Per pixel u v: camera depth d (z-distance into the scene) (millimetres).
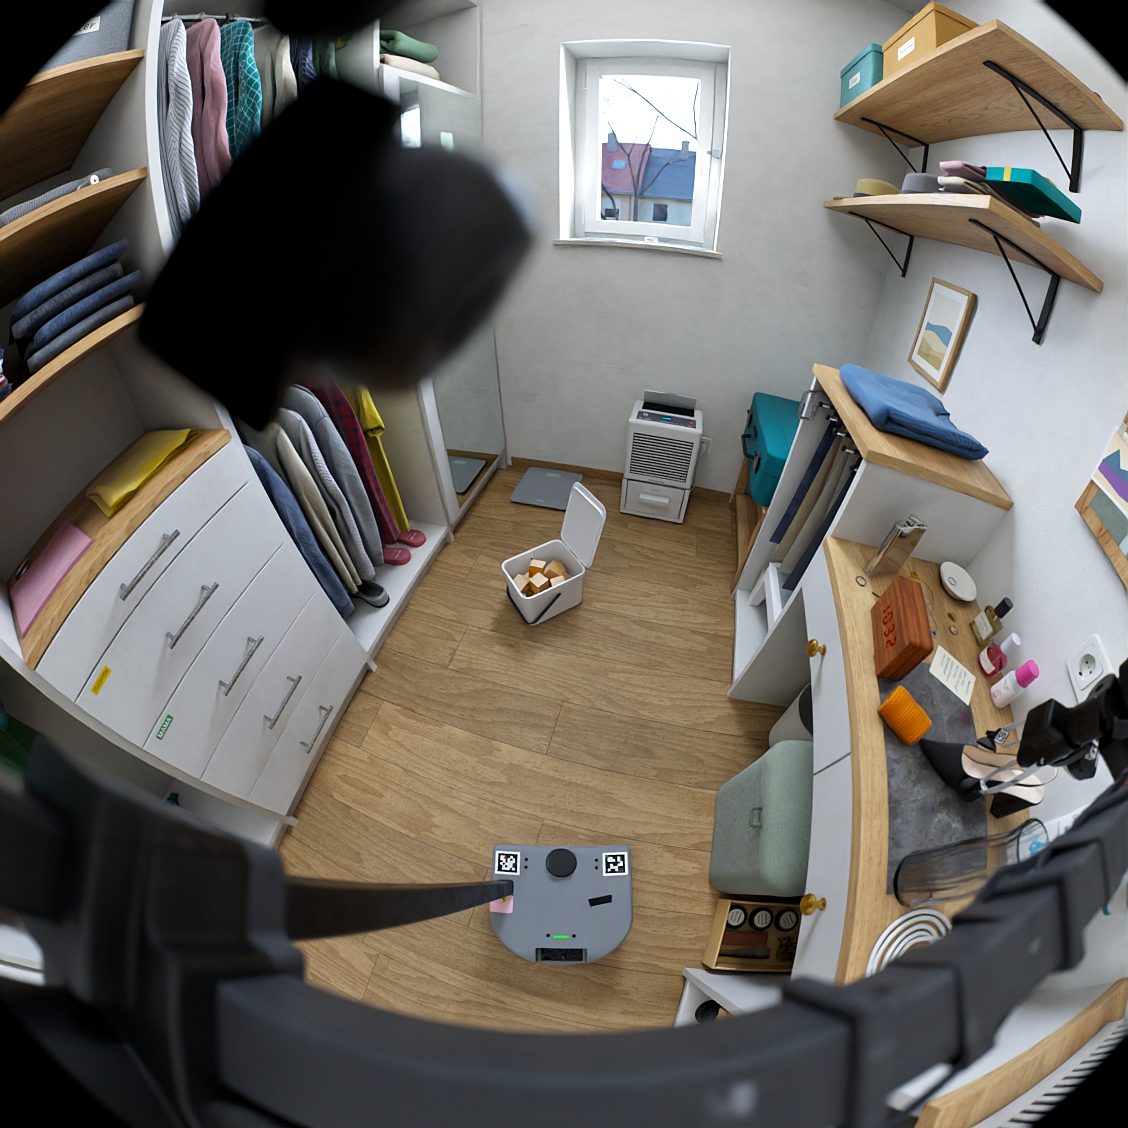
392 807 1015
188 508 553
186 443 578
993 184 242
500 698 1291
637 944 766
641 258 1291
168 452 541
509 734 1206
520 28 608
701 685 1324
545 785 1096
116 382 554
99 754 558
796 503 1136
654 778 1110
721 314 1370
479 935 775
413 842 948
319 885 160
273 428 52
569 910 733
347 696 1231
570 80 849
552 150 1024
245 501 696
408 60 543
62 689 281
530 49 687
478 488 2006
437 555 1732
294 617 902
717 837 923
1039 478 438
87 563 353
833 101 600
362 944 703
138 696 450
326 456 994
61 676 282
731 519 1912
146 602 476
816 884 402
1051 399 382
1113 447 234
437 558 1720
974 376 627
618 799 1067
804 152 801
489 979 684
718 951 672
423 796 1050
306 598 940
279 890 103
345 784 1045
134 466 516
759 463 1278
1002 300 466
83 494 508
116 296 302
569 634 1469
